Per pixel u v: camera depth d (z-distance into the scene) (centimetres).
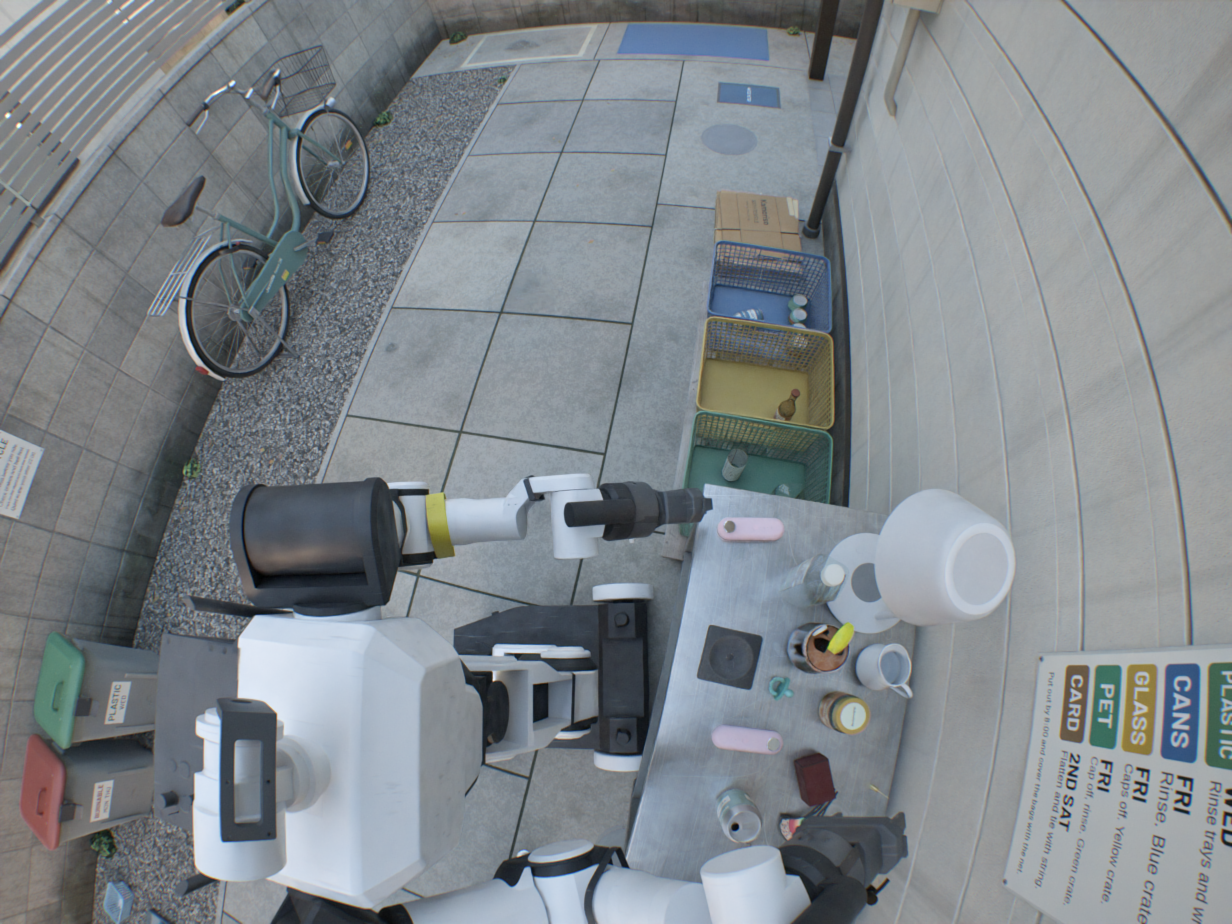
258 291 204.6
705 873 29.9
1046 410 52.0
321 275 250.5
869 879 32.4
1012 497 58.4
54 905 128.0
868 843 34.2
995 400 65.6
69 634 160.1
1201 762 19.6
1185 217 26.2
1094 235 40.6
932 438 87.8
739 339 181.9
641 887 37.8
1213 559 23.6
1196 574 25.2
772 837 70.1
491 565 178.4
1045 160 48.5
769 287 197.8
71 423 156.3
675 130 243.3
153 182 166.5
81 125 126.0
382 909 38.0
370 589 43.0
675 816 74.5
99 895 150.4
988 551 47.9
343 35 243.0
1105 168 36.6
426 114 293.5
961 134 73.2
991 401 66.8
